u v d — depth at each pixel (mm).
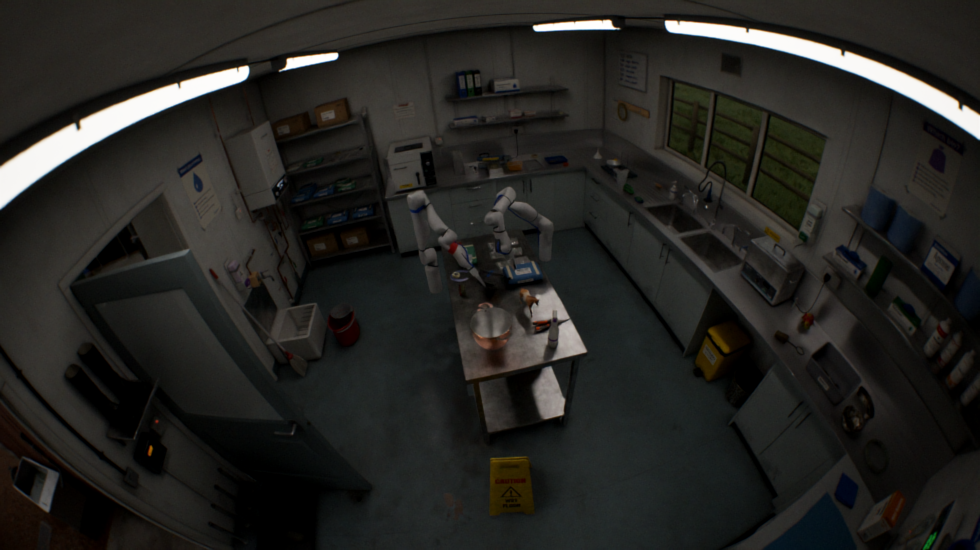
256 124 2941
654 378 2627
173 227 1857
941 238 615
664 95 3083
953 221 529
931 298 723
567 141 4476
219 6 305
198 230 2128
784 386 1557
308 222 4140
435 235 4281
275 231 3573
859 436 983
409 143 3962
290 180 4021
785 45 685
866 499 701
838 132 1253
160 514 1024
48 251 724
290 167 3684
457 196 4031
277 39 857
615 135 4172
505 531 1833
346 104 3507
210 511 1451
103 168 1119
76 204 921
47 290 704
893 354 1003
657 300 3078
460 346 2006
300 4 495
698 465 1946
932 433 566
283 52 1360
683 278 2612
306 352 3081
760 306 1921
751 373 2228
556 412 2319
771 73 1639
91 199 1037
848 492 788
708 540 1488
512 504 1863
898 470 681
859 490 763
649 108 3307
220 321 1049
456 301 2322
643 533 1663
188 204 2013
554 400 2400
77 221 933
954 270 501
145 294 952
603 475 2057
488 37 3522
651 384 2587
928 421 624
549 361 1854
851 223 1314
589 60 3848
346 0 590
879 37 252
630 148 3903
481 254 2728
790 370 1479
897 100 732
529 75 3878
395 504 2023
